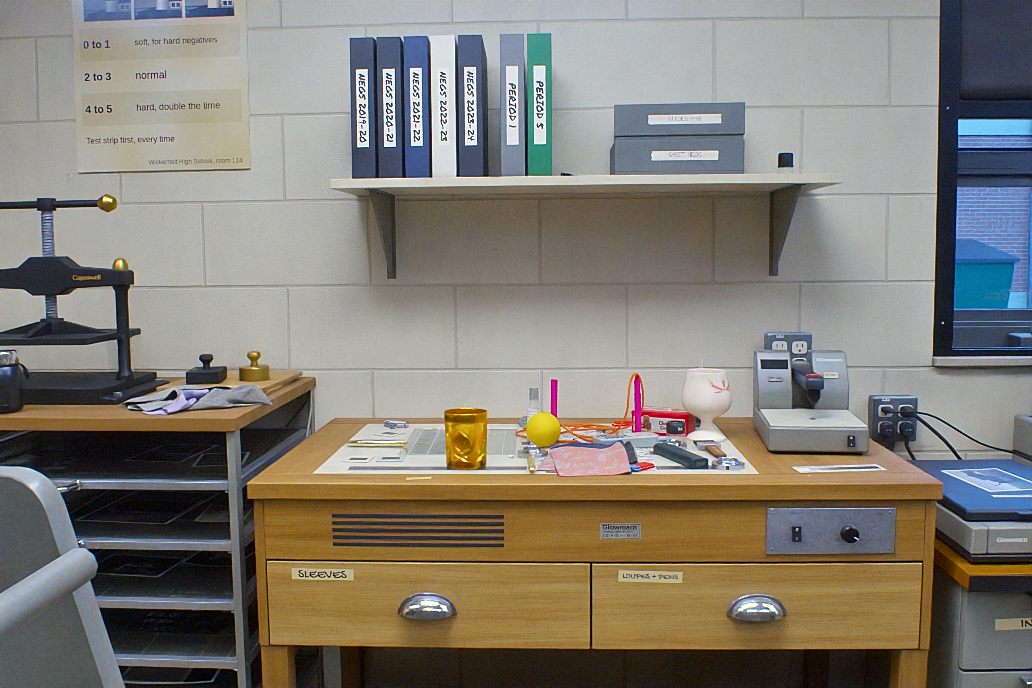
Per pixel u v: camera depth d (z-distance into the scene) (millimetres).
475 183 1966
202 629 1929
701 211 2216
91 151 2263
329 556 1658
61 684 567
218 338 2296
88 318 2307
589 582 1639
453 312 2264
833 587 1621
